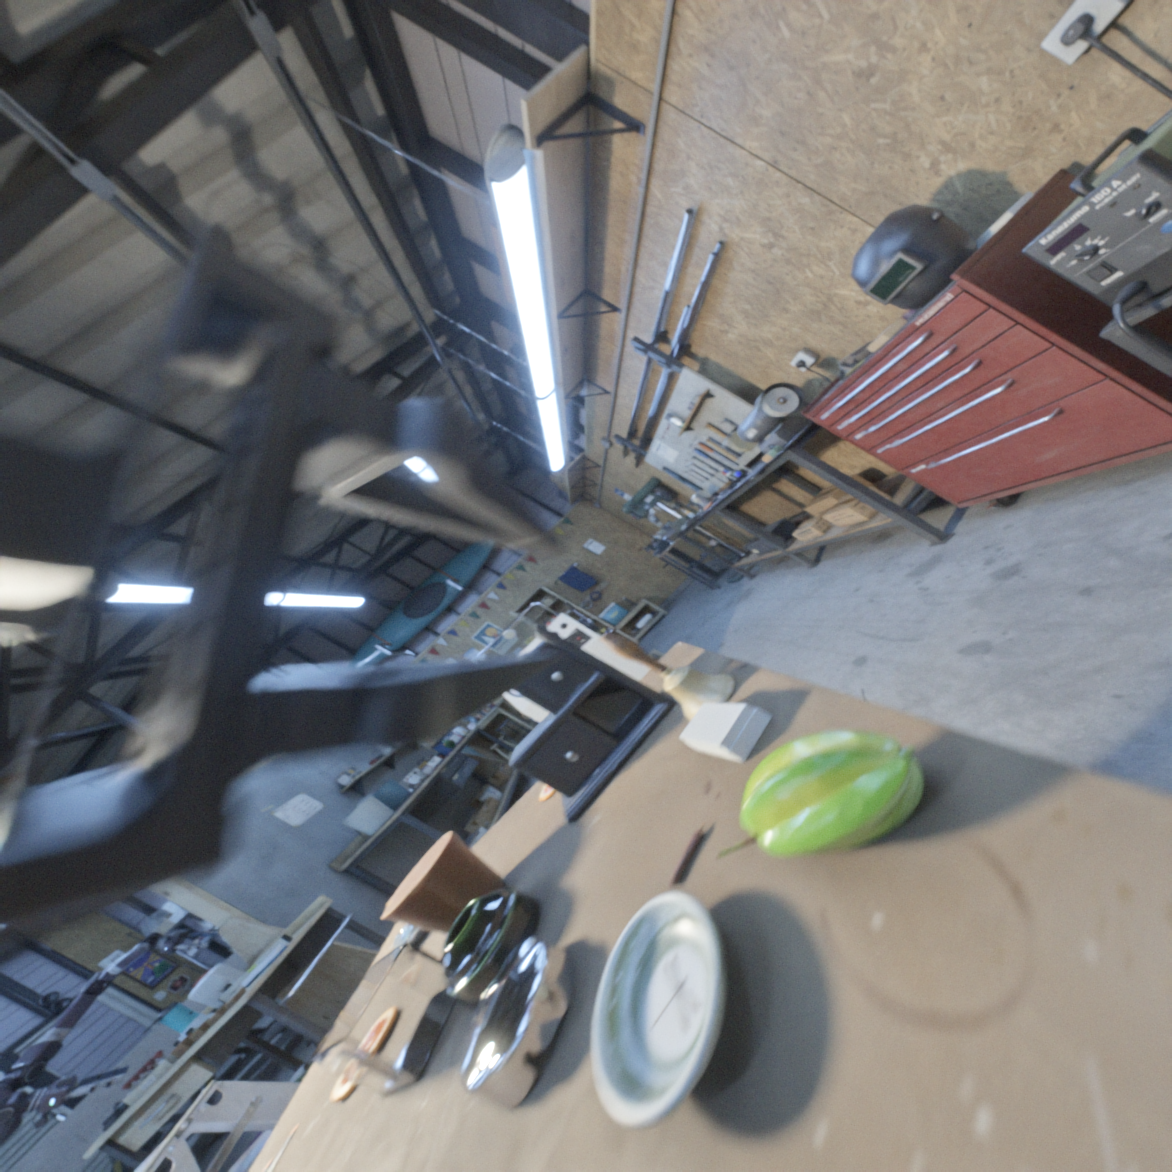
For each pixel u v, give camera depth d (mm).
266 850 2380
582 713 588
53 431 2097
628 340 2384
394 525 5124
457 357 3398
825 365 1838
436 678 87
